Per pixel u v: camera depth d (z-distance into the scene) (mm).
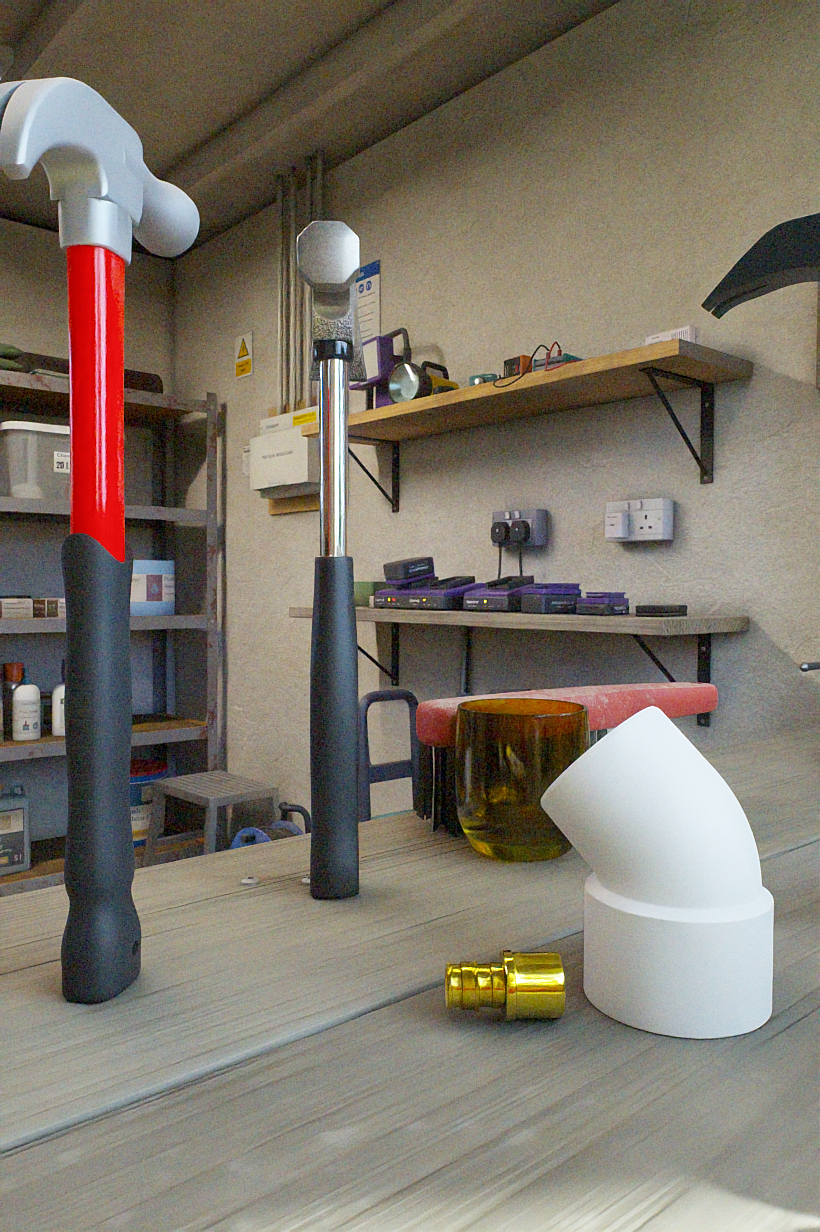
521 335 2257
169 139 2756
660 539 1926
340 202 2810
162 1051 304
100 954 337
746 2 1796
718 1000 313
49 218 3353
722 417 1850
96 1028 320
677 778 328
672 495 1941
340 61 2261
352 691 453
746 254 442
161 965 373
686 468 1914
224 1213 226
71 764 338
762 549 1790
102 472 337
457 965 328
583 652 2127
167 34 2232
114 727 341
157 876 487
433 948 392
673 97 1923
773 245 434
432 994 347
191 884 474
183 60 2342
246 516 3262
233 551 3336
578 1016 330
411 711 2192
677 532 1933
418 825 594
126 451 3549
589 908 341
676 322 1927
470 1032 318
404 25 2076
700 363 1691
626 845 325
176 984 355
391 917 428
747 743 913
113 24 2193
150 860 3085
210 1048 306
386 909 439
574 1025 323
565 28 2201
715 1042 312
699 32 1875
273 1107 272
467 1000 320
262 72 2395
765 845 551
